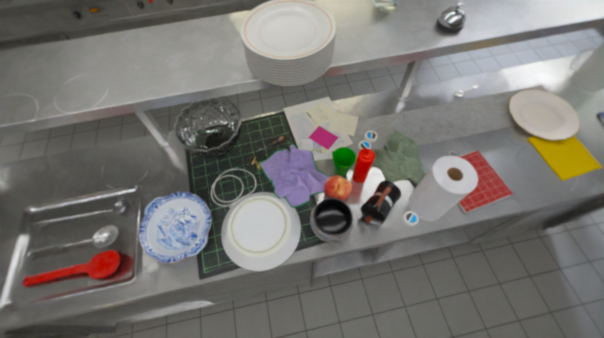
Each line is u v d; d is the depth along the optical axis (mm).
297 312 1682
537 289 1694
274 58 713
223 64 867
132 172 1139
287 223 960
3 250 1004
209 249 976
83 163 1168
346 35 911
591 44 2676
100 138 2357
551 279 1717
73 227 1033
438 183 814
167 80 843
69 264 969
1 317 899
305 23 801
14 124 786
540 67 1331
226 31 943
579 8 932
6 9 1667
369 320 1648
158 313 1540
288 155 1124
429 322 1632
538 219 1380
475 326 1614
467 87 1288
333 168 1113
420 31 907
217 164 1138
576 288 1688
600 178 1051
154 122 1109
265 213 980
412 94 1280
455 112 1220
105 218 1045
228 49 899
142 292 919
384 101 1267
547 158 1096
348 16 957
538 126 1162
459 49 894
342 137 1179
